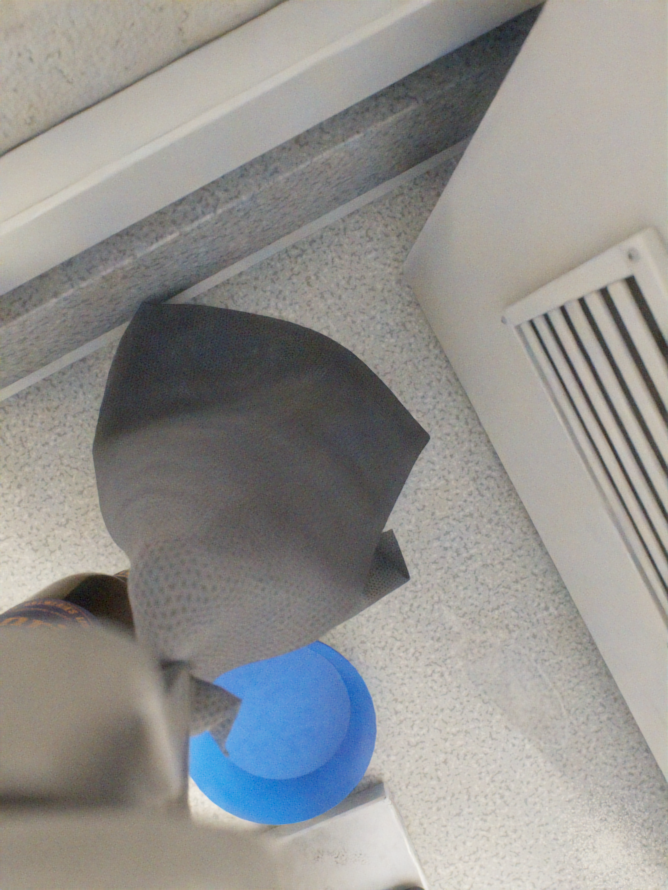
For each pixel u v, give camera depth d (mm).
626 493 198
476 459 380
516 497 382
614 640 321
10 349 309
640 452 174
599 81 120
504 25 277
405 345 374
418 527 382
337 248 370
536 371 219
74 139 192
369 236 370
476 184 197
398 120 284
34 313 281
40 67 168
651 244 126
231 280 369
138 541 151
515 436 302
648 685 303
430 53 223
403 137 308
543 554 385
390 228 370
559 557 341
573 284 160
